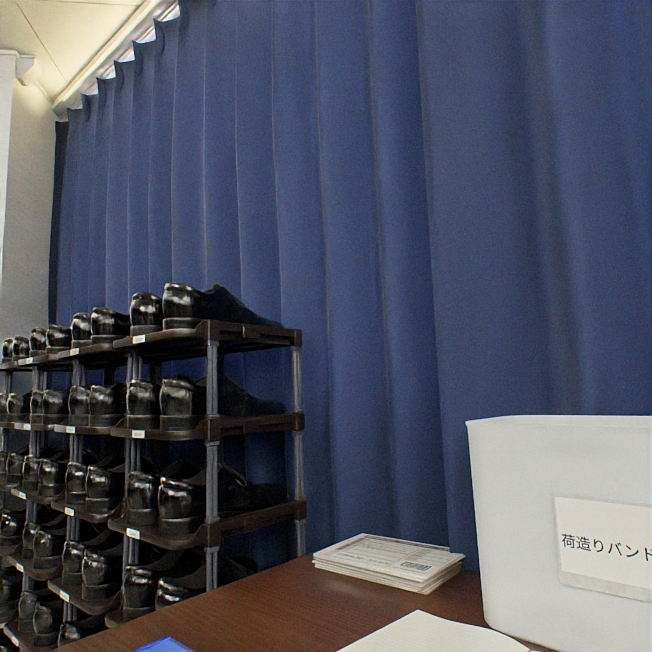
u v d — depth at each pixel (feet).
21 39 6.274
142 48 6.119
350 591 2.392
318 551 3.011
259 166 4.389
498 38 3.008
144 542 3.859
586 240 2.416
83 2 5.733
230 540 4.258
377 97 3.347
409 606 2.206
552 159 2.549
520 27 2.909
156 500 3.254
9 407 5.097
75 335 4.090
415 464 2.990
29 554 4.503
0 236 6.145
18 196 6.547
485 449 2.017
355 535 3.254
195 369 4.768
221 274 4.574
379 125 3.317
